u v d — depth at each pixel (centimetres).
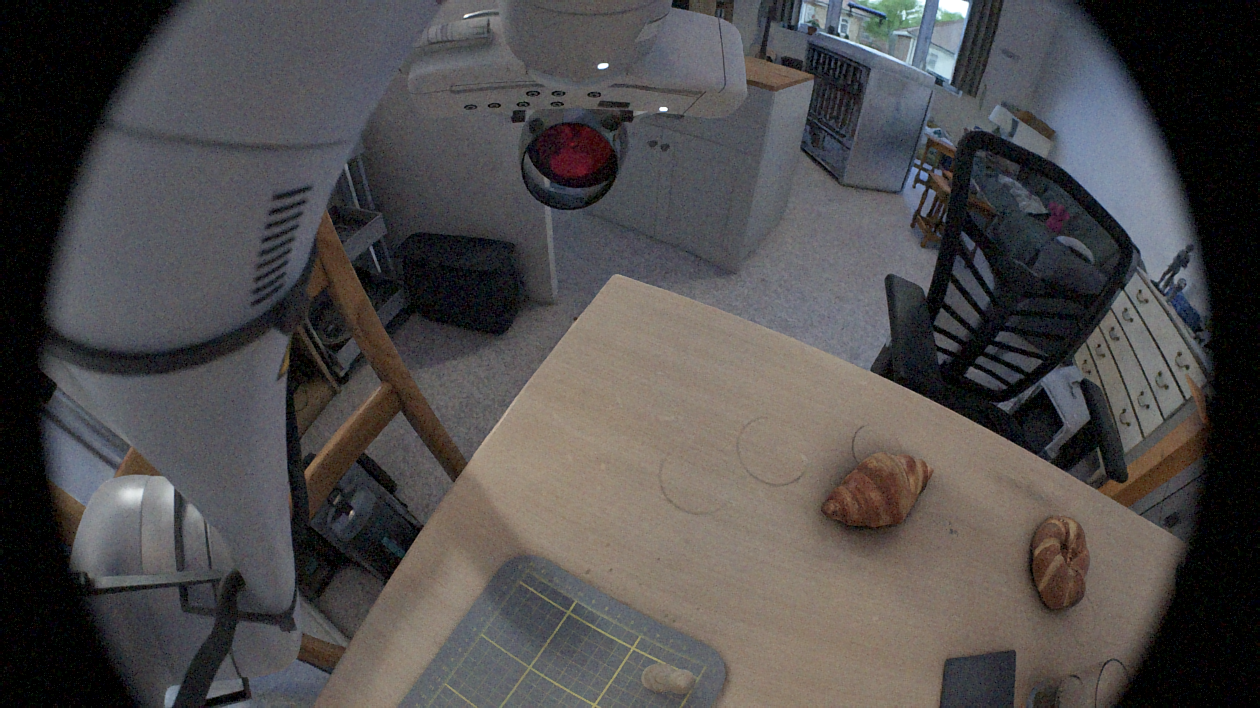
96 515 5.4
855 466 34.2
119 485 7.0
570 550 29.8
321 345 115.3
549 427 36.1
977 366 75.1
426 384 130.3
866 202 225.1
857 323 154.6
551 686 23.1
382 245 126.2
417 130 106.9
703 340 42.6
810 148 252.7
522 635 25.3
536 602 26.9
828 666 23.8
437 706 21.0
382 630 24.2
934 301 67.1
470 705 21.5
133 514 6.8
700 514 31.8
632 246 176.1
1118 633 17.7
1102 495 29.2
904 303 58.0
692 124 132.9
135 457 16.3
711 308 45.4
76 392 31.1
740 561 29.4
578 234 180.8
